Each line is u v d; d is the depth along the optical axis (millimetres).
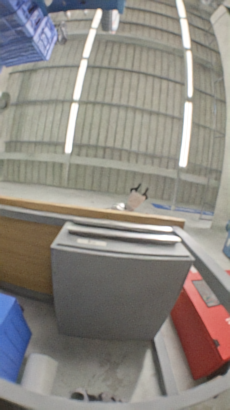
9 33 401
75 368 429
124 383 373
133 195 1095
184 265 462
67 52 3664
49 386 306
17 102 3942
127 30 3399
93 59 3790
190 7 2408
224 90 3981
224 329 421
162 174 4207
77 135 4460
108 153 4611
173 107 4270
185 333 579
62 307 501
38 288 799
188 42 1762
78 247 457
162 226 699
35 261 751
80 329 538
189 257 474
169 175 4214
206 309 564
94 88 4089
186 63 1909
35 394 71
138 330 545
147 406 70
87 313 509
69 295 484
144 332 552
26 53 660
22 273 773
